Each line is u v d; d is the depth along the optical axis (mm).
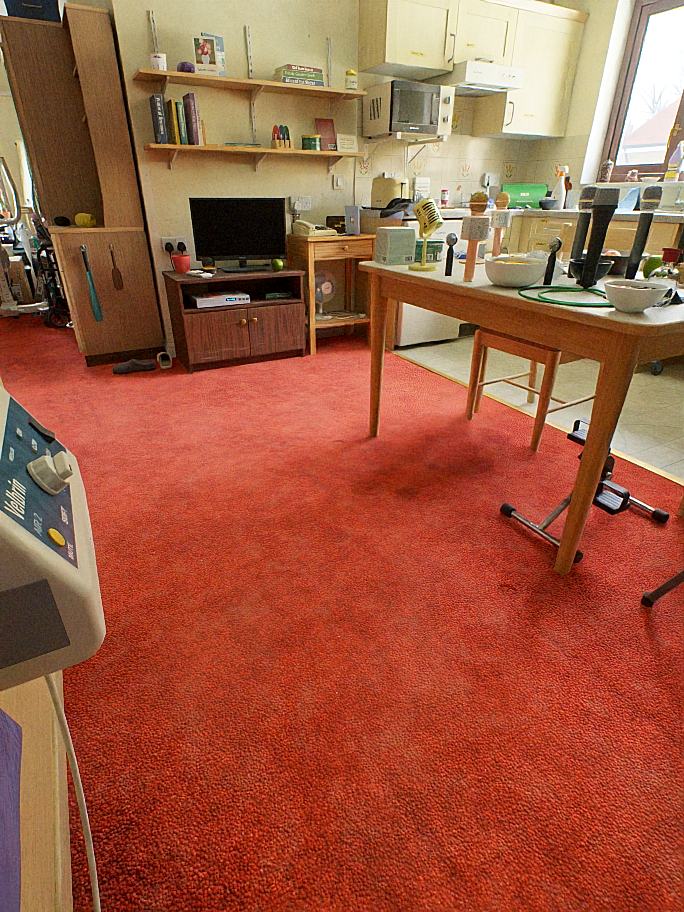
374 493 1807
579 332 1194
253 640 1211
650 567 1451
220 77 2614
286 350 3214
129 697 1073
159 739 991
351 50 3050
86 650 404
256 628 1244
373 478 1902
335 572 1429
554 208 3420
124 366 2988
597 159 3633
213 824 857
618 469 1968
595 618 1276
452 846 829
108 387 2791
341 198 3408
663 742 987
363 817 867
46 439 528
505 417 2425
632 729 1011
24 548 348
